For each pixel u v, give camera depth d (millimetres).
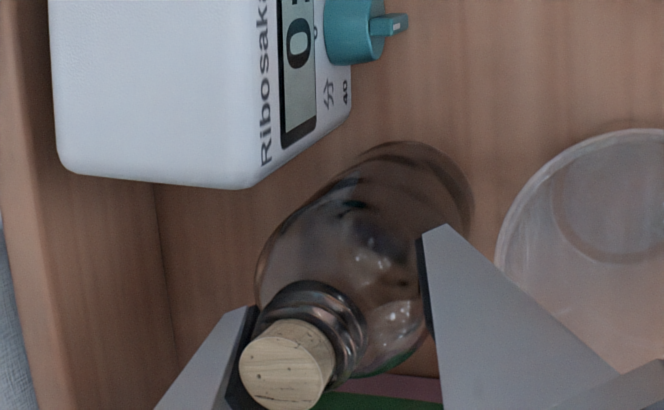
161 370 237
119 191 228
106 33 163
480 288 118
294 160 231
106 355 211
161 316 242
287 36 170
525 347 96
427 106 217
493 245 212
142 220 238
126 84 162
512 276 211
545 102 205
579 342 91
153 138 160
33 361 196
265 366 126
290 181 232
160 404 127
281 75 168
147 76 160
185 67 157
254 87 156
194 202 243
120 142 163
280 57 168
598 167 201
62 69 167
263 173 160
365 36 193
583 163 203
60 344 194
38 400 197
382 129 221
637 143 197
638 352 199
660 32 194
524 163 208
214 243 242
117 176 167
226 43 154
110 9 162
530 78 207
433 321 115
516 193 209
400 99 219
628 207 199
